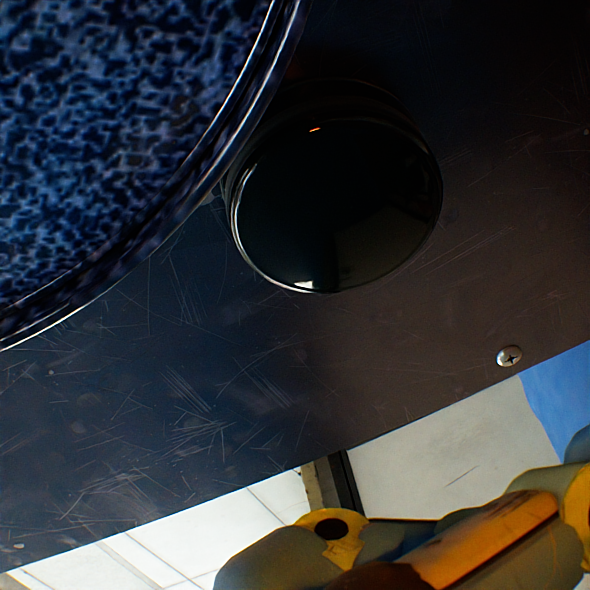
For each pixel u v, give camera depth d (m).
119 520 0.504
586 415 0.805
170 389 0.430
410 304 0.422
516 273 0.422
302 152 0.305
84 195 0.184
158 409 0.439
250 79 0.176
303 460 0.494
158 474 0.478
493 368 0.471
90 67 0.159
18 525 0.491
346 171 0.310
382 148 0.309
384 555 0.111
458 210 0.386
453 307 0.430
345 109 0.307
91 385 0.418
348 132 0.303
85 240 0.195
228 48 0.169
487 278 0.420
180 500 0.500
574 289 0.439
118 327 0.395
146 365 0.415
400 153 0.312
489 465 1.552
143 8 0.154
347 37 0.315
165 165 0.186
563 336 0.465
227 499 1.808
